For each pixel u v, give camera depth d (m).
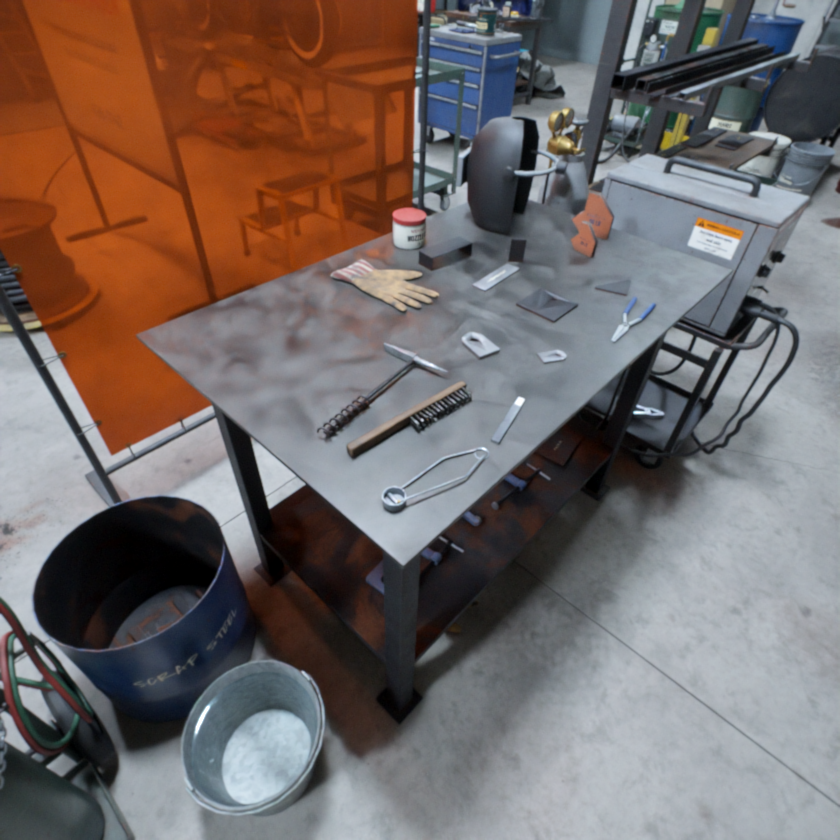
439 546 1.486
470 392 0.956
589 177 2.248
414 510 0.784
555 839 1.217
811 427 2.277
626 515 1.897
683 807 1.271
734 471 2.073
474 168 1.420
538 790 1.284
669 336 2.749
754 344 1.579
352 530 1.513
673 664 1.517
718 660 1.531
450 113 4.604
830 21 5.713
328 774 1.291
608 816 1.252
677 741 1.374
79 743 1.147
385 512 0.779
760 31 4.261
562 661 1.511
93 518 1.310
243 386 0.973
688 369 2.547
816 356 2.664
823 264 3.425
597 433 1.843
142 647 1.099
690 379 2.490
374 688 1.439
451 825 1.228
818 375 2.548
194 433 2.110
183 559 1.554
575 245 1.428
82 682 1.422
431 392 0.981
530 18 5.393
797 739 1.389
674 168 1.683
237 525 1.802
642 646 1.552
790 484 2.035
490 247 1.430
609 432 1.770
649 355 1.533
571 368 1.051
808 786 1.313
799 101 4.078
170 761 1.299
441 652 1.516
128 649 1.087
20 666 1.446
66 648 1.081
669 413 2.102
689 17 2.268
